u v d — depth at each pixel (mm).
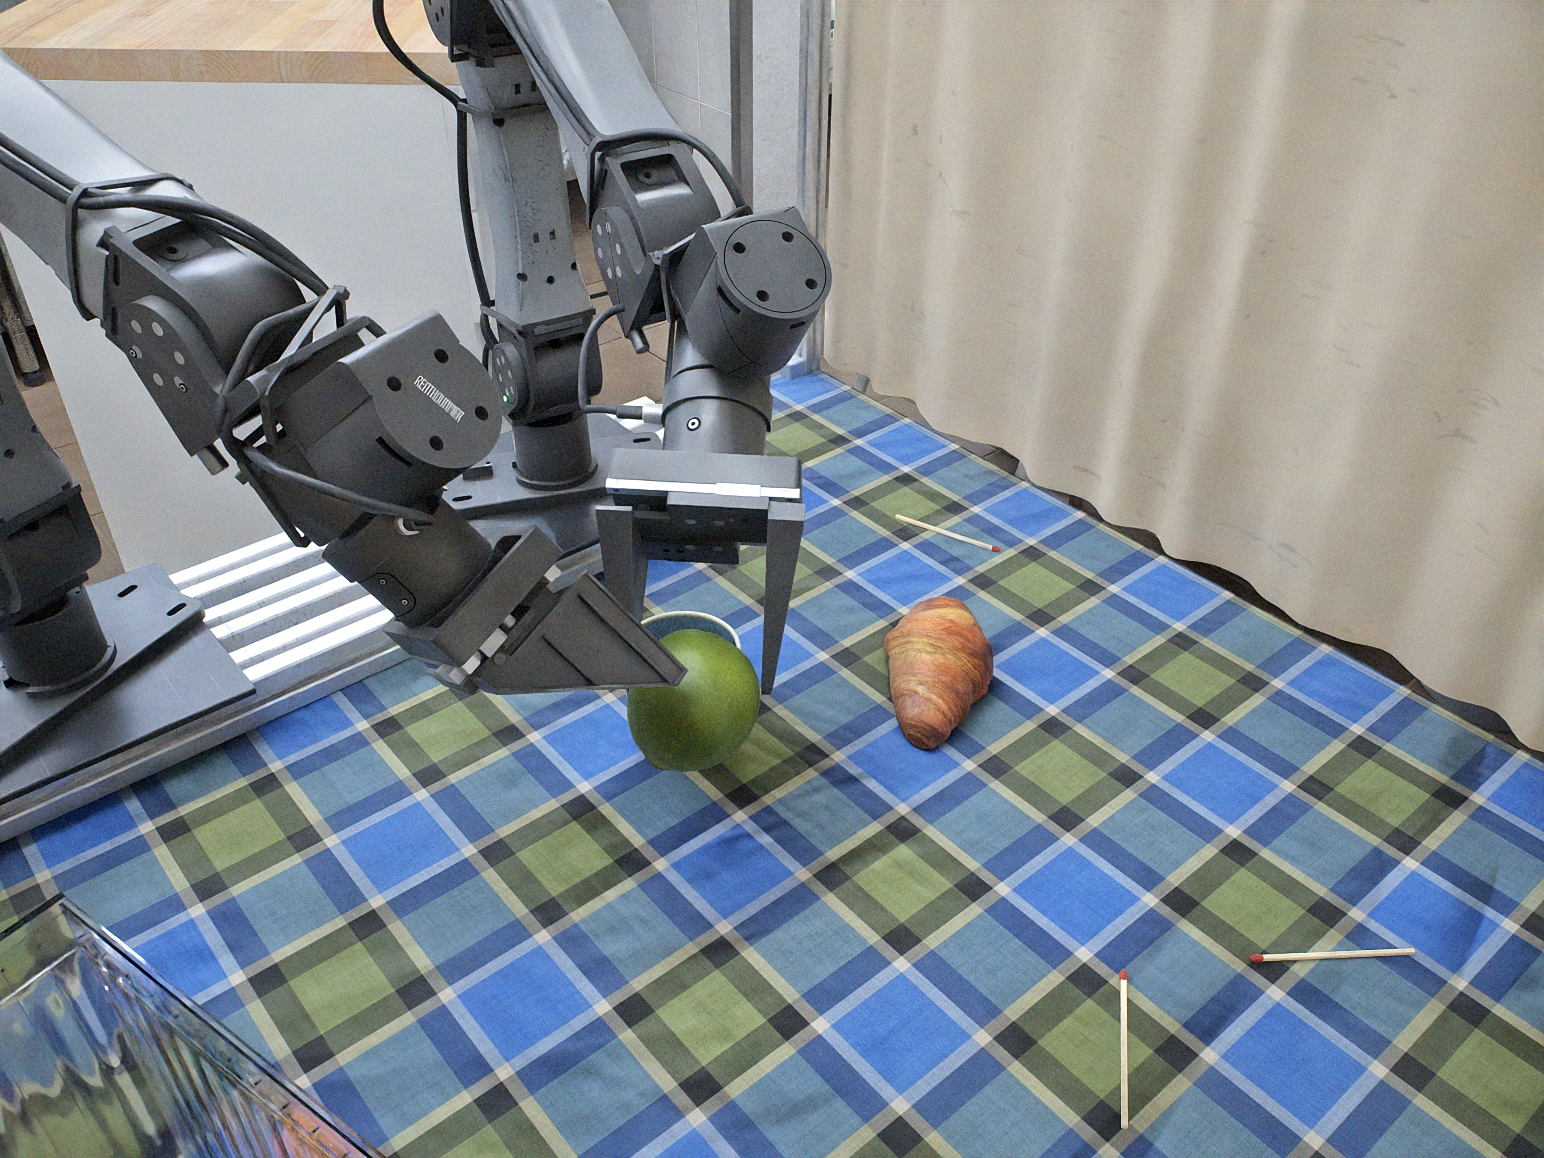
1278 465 975
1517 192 767
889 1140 657
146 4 1732
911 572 1046
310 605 949
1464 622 895
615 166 714
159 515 1968
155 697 854
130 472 1923
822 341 3008
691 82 3458
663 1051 697
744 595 1021
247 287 553
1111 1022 712
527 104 874
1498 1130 662
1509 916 771
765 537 694
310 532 586
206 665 880
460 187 924
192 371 542
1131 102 939
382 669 945
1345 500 924
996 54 1014
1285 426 958
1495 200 775
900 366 1261
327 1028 708
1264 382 954
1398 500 901
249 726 892
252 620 929
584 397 724
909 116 1118
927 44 1080
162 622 901
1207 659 960
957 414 1207
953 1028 709
